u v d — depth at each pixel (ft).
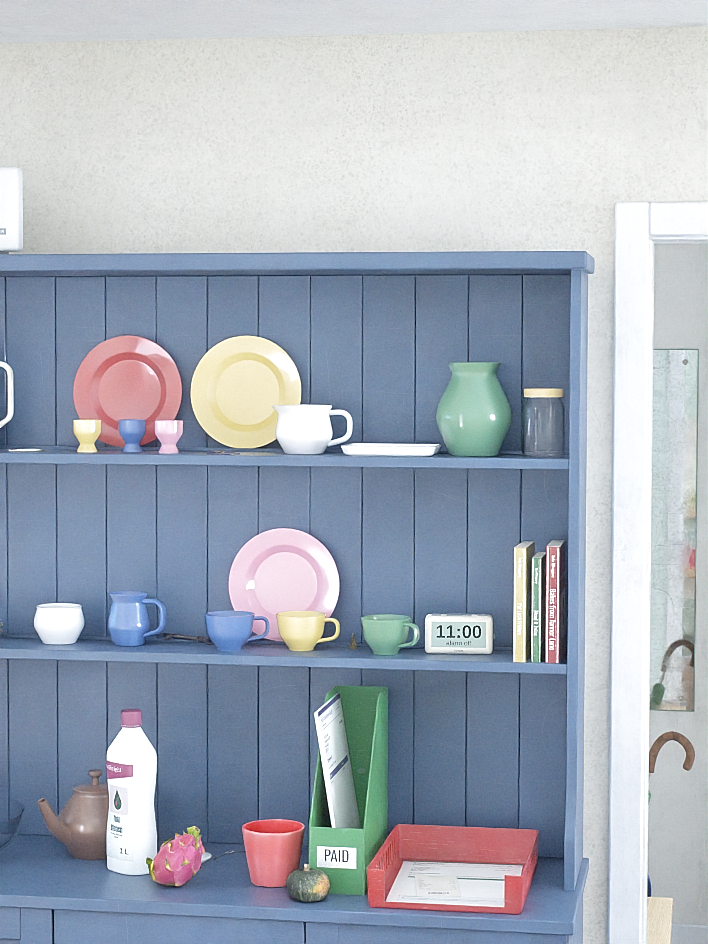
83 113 12.451
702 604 20.509
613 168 11.936
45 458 11.884
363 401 12.152
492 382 11.628
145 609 12.118
